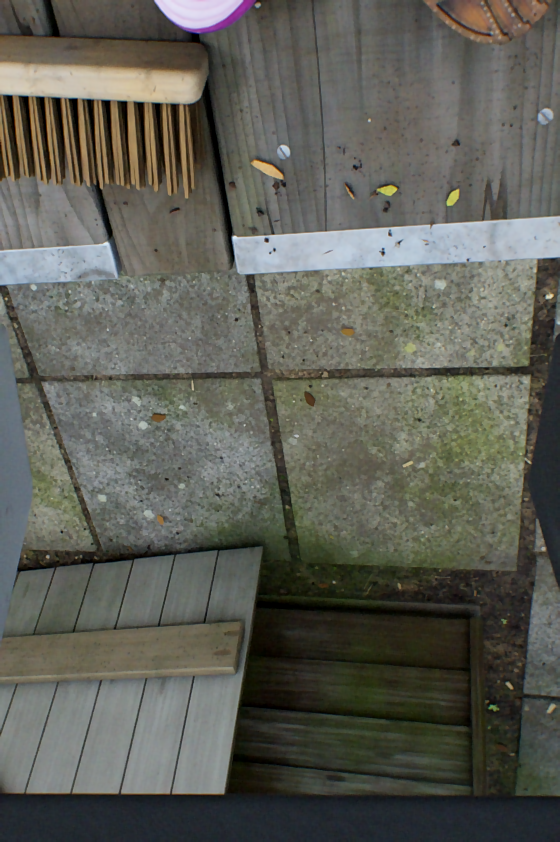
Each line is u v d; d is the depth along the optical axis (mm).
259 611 2106
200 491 1936
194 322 1640
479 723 1803
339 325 1576
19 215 553
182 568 2027
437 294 1492
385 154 477
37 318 1715
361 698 1915
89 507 2054
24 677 1973
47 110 468
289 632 2057
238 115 480
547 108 444
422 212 494
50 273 576
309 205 506
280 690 1968
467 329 1524
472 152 466
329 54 449
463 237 498
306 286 1537
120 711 1835
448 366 1583
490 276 1449
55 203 542
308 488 1857
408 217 498
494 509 1783
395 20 432
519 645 2051
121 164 478
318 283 1528
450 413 1648
